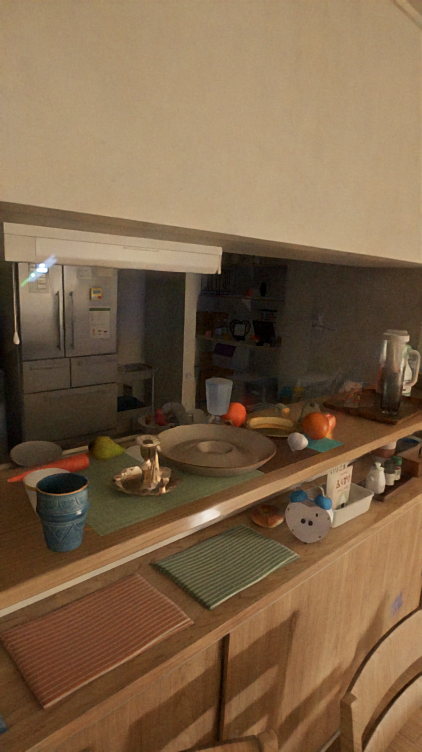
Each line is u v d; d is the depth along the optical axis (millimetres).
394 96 1458
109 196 861
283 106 1128
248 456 1086
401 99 1489
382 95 1411
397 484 1544
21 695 710
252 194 1113
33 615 881
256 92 1059
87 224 1016
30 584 627
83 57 779
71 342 2832
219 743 708
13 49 705
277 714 1151
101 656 784
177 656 806
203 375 5432
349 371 2536
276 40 1070
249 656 1007
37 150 758
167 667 794
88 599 927
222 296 5194
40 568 652
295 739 1253
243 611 920
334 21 1195
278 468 1048
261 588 991
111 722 780
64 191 802
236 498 901
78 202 823
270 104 1097
